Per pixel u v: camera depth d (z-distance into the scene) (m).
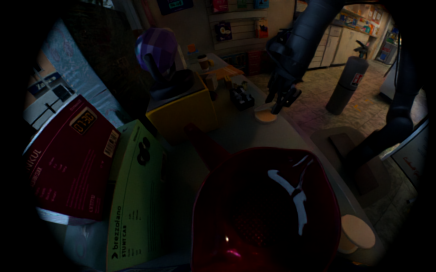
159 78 0.202
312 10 0.126
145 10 0.693
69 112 0.086
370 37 1.485
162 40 0.168
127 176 0.146
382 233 0.277
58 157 0.062
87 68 0.137
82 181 0.083
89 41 0.127
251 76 1.757
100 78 0.164
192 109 0.264
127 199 0.129
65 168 0.067
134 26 0.682
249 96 0.381
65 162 0.069
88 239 0.067
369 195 0.287
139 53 0.166
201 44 1.365
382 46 1.959
